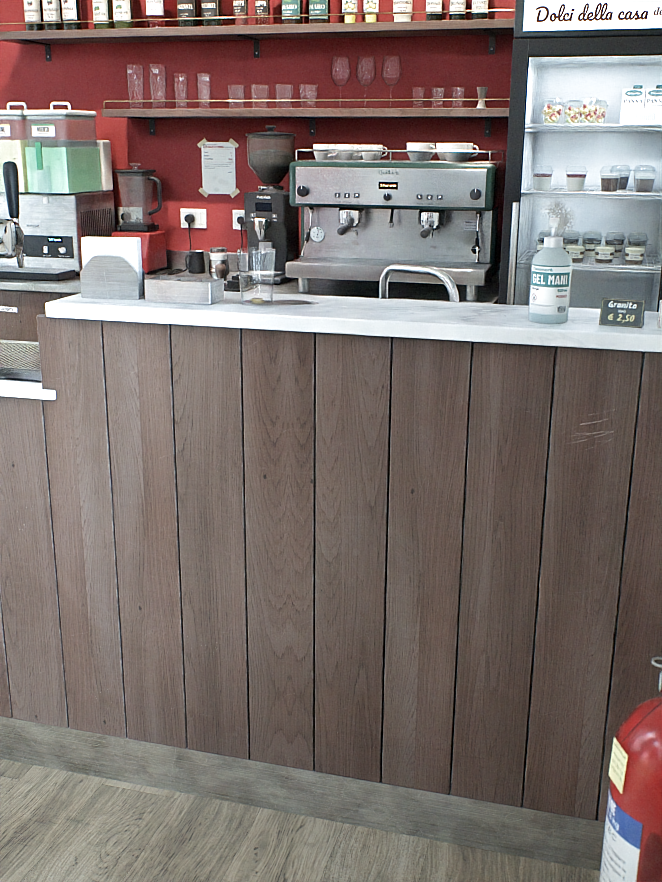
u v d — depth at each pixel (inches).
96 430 81.44
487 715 79.07
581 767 78.12
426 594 77.54
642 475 70.39
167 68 162.64
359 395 74.43
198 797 89.20
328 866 80.78
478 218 139.88
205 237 169.05
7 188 86.39
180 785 89.64
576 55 124.16
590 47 123.35
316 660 81.92
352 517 77.41
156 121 165.66
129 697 88.21
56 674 89.71
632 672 74.75
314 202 142.07
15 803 88.21
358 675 81.24
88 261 80.48
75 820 86.06
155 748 89.22
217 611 83.19
